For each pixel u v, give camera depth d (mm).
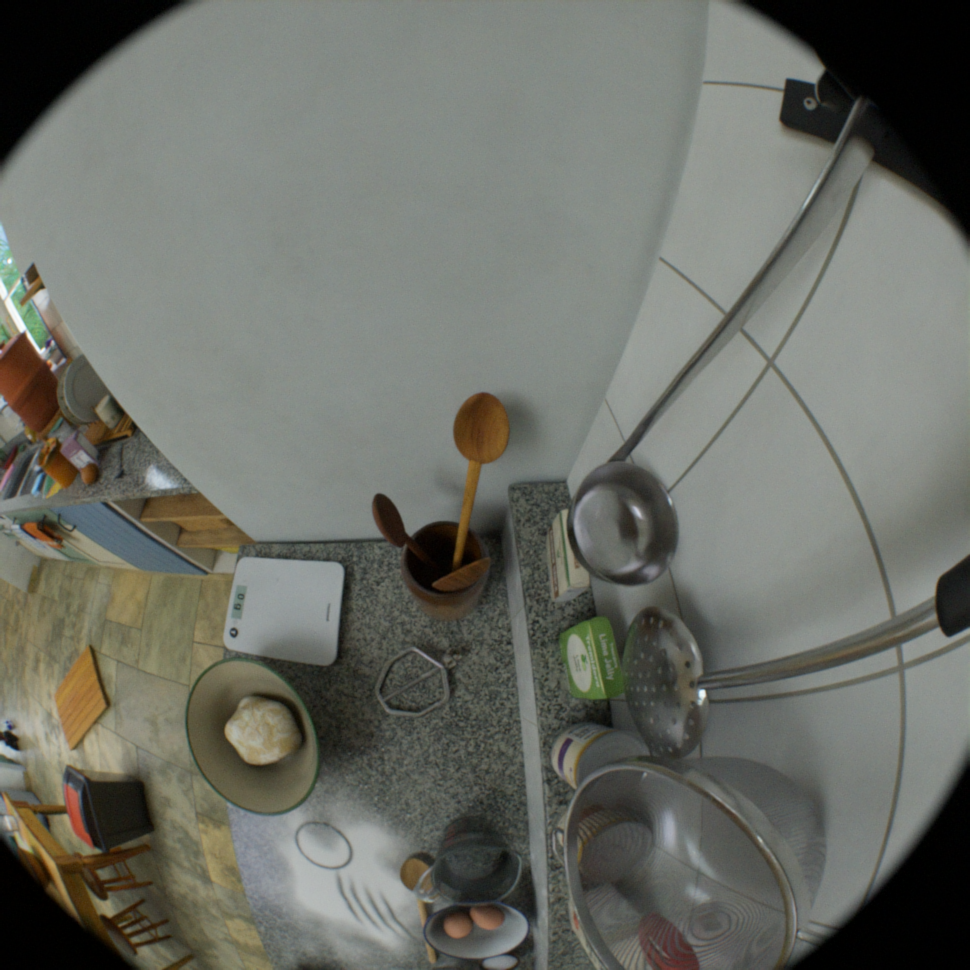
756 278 70
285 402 287
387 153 118
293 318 212
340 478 407
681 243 140
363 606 493
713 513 162
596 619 248
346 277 191
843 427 68
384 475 409
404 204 151
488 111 96
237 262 159
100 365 180
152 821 584
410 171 131
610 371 282
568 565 297
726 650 141
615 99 77
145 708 952
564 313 229
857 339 50
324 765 359
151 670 1071
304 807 315
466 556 502
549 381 293
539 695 294
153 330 179
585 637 251
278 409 293
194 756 268
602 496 234
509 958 143
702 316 145
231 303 186
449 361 269
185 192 97
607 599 311
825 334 67
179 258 137
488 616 490
